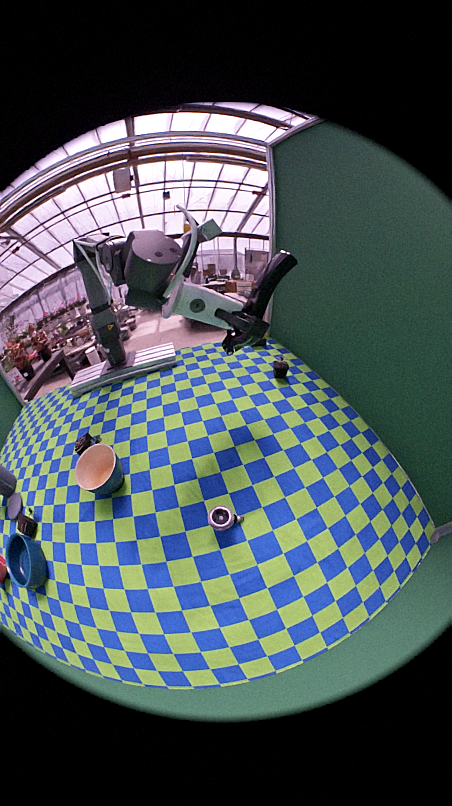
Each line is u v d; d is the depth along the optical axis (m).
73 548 0.180
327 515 0.234
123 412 0.424
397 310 0.194
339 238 0.219
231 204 2.414
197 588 0.167
